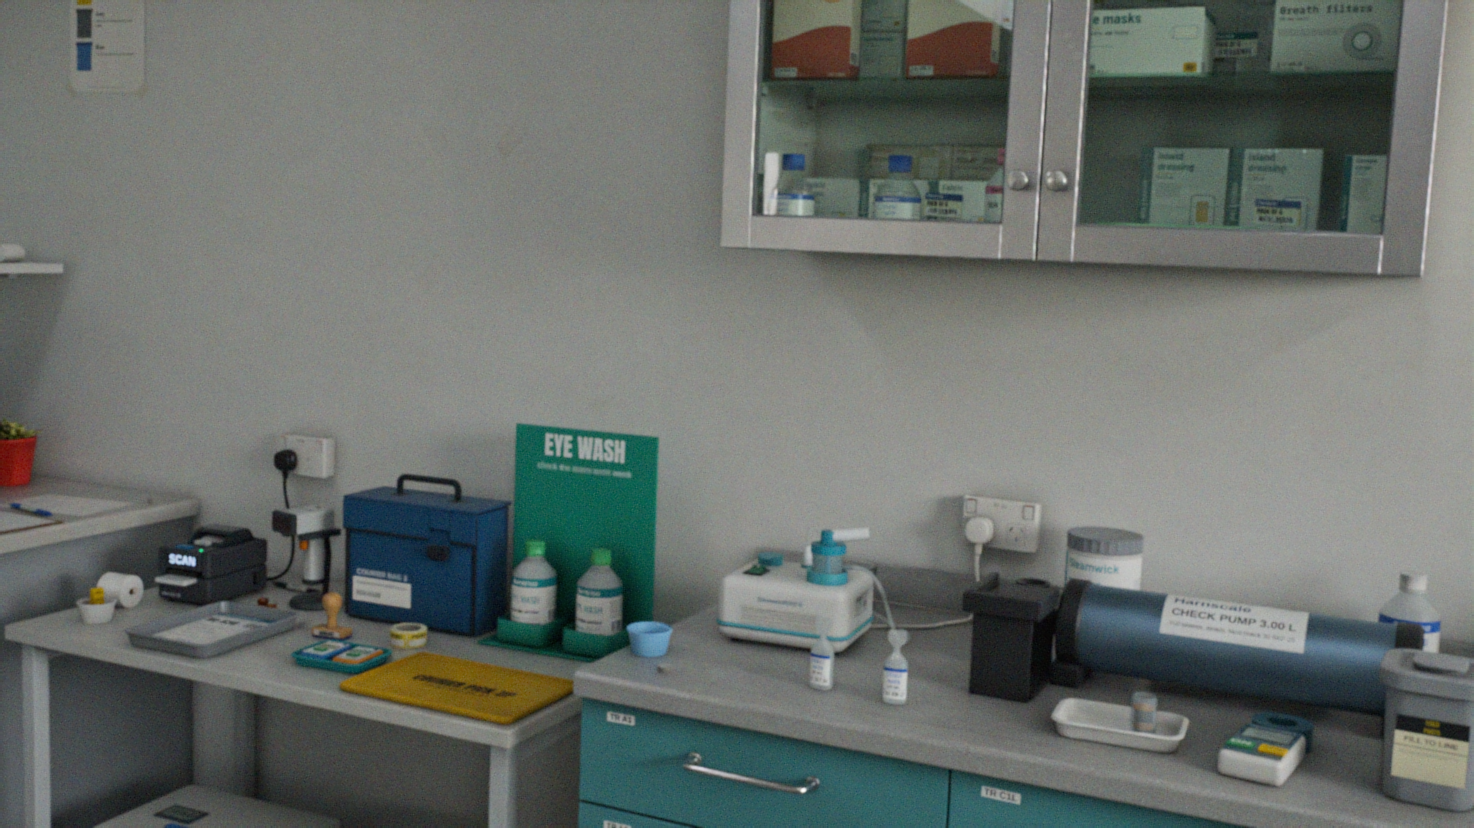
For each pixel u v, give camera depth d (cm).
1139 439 213.9
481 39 257.1
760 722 177.2
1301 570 205.8
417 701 208.2
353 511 251.4
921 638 210.9
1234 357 207.3
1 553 254.2
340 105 271.6
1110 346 214.6
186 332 292.9
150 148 292.9
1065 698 185.1
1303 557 205.5
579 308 253.0
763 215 202.3
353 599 253.9
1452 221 194.0
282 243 280.3
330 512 259.5
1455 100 192.6
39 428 313.5
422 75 263.1
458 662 228.8
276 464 277.8
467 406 264.9
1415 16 165.4
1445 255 194.7
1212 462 209.8
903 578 229.6
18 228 311.1
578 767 261.1
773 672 191.3
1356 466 201.6
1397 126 167.1
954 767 167.0
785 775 178.6
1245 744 160.0
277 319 282.4
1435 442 197.1
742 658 197.2
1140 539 204.5
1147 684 192.6
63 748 272.0
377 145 268.7
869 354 230.8
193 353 292.5
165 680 293.3
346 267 274.1
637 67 244.3
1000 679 183.5
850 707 178.1
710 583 246.5
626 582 241.0
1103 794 159.8
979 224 188.9
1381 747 171.0
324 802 287.6
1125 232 181.1
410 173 266.0
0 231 313.5
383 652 230.6
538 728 206.5
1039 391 219.7
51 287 308.3
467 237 261.8
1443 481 197.1
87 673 275.6
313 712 286.9
